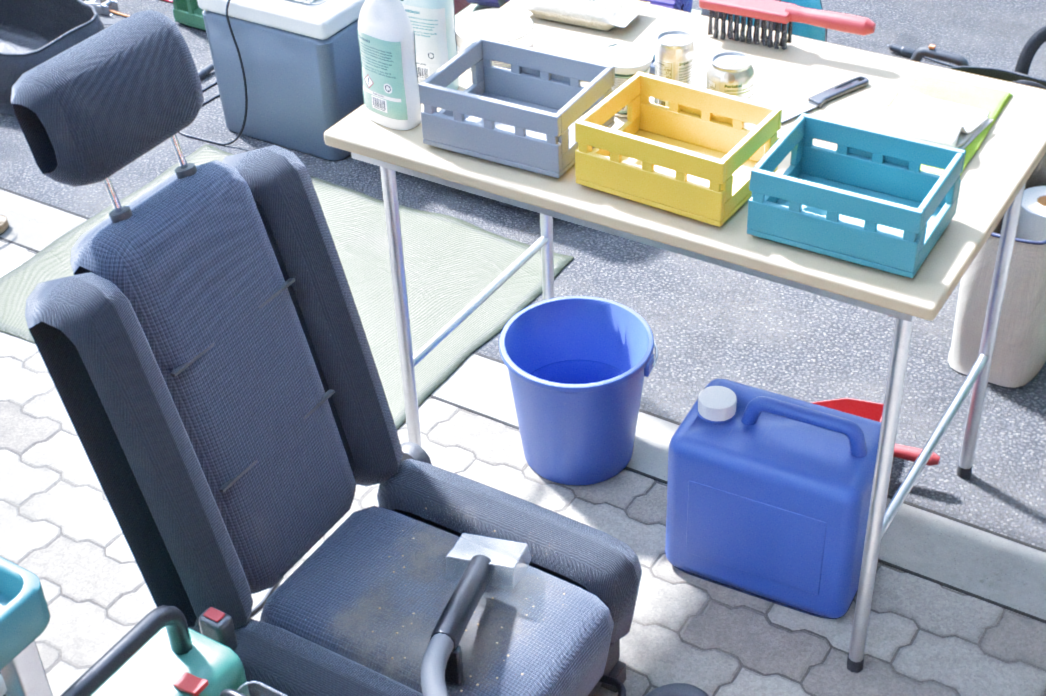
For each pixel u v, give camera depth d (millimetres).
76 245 1886
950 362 2827
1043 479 2578
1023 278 2633
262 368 2027
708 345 2909
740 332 2939
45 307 1806
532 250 2736
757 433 2285
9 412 2818
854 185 1980
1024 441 2657
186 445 1910
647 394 2797
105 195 3430
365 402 2187
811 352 2881
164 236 1883
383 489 2273
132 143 1836
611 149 1961
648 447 2678
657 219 1963
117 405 1837
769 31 2327
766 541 2297
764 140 1962
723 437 2281
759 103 1993
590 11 2391
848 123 1943
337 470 2180
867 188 1972
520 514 2174
